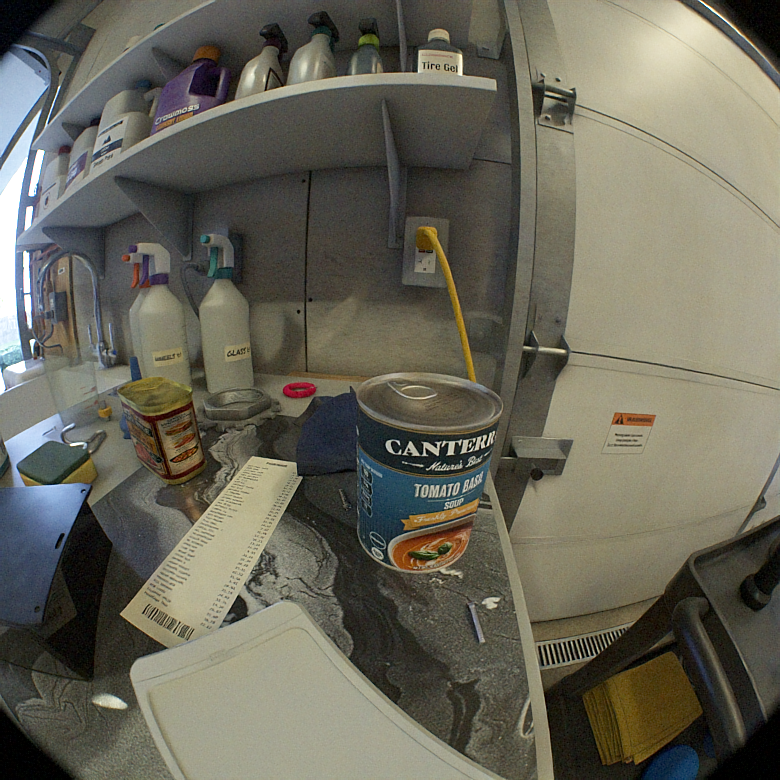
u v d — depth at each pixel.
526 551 0.626
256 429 0.340
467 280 0.499
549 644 0.661
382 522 0.161
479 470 0.151
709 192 0.294
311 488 0.247
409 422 0.141
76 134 0.286
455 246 0.482
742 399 0.419
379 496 0.156
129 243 0.538
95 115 0.282
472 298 0.508
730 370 0.406
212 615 0.116
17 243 0.309
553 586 0.672
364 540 0.183
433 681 0.096
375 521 0.165
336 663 0.068
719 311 0.376
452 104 0.235
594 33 0.212
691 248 0.353
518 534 0.609
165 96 0.261
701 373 0.428
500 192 0.438
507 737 0.060
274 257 0.523
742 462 0.469
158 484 0.215
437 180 0.445
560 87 0.278
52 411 0.545
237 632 0.072
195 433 0.236
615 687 0.202
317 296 0.540
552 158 0.358
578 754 0.130
